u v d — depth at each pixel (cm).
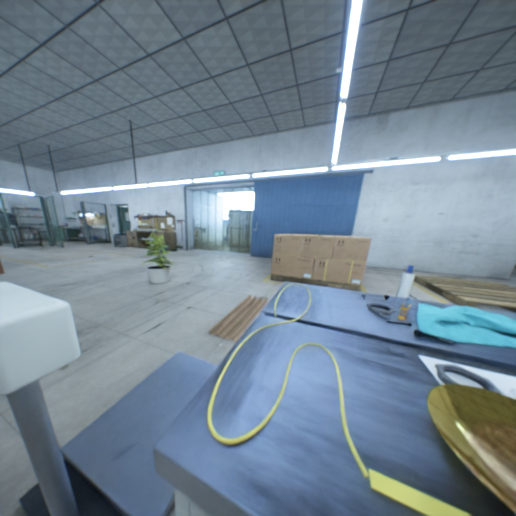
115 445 56.4
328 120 368.5
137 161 605.2
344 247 226.0
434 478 14.2
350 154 375.4
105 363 99.4
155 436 59.1
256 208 473.6
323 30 203.9
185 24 202.2
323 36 210.2
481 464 14.3
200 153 508.5
